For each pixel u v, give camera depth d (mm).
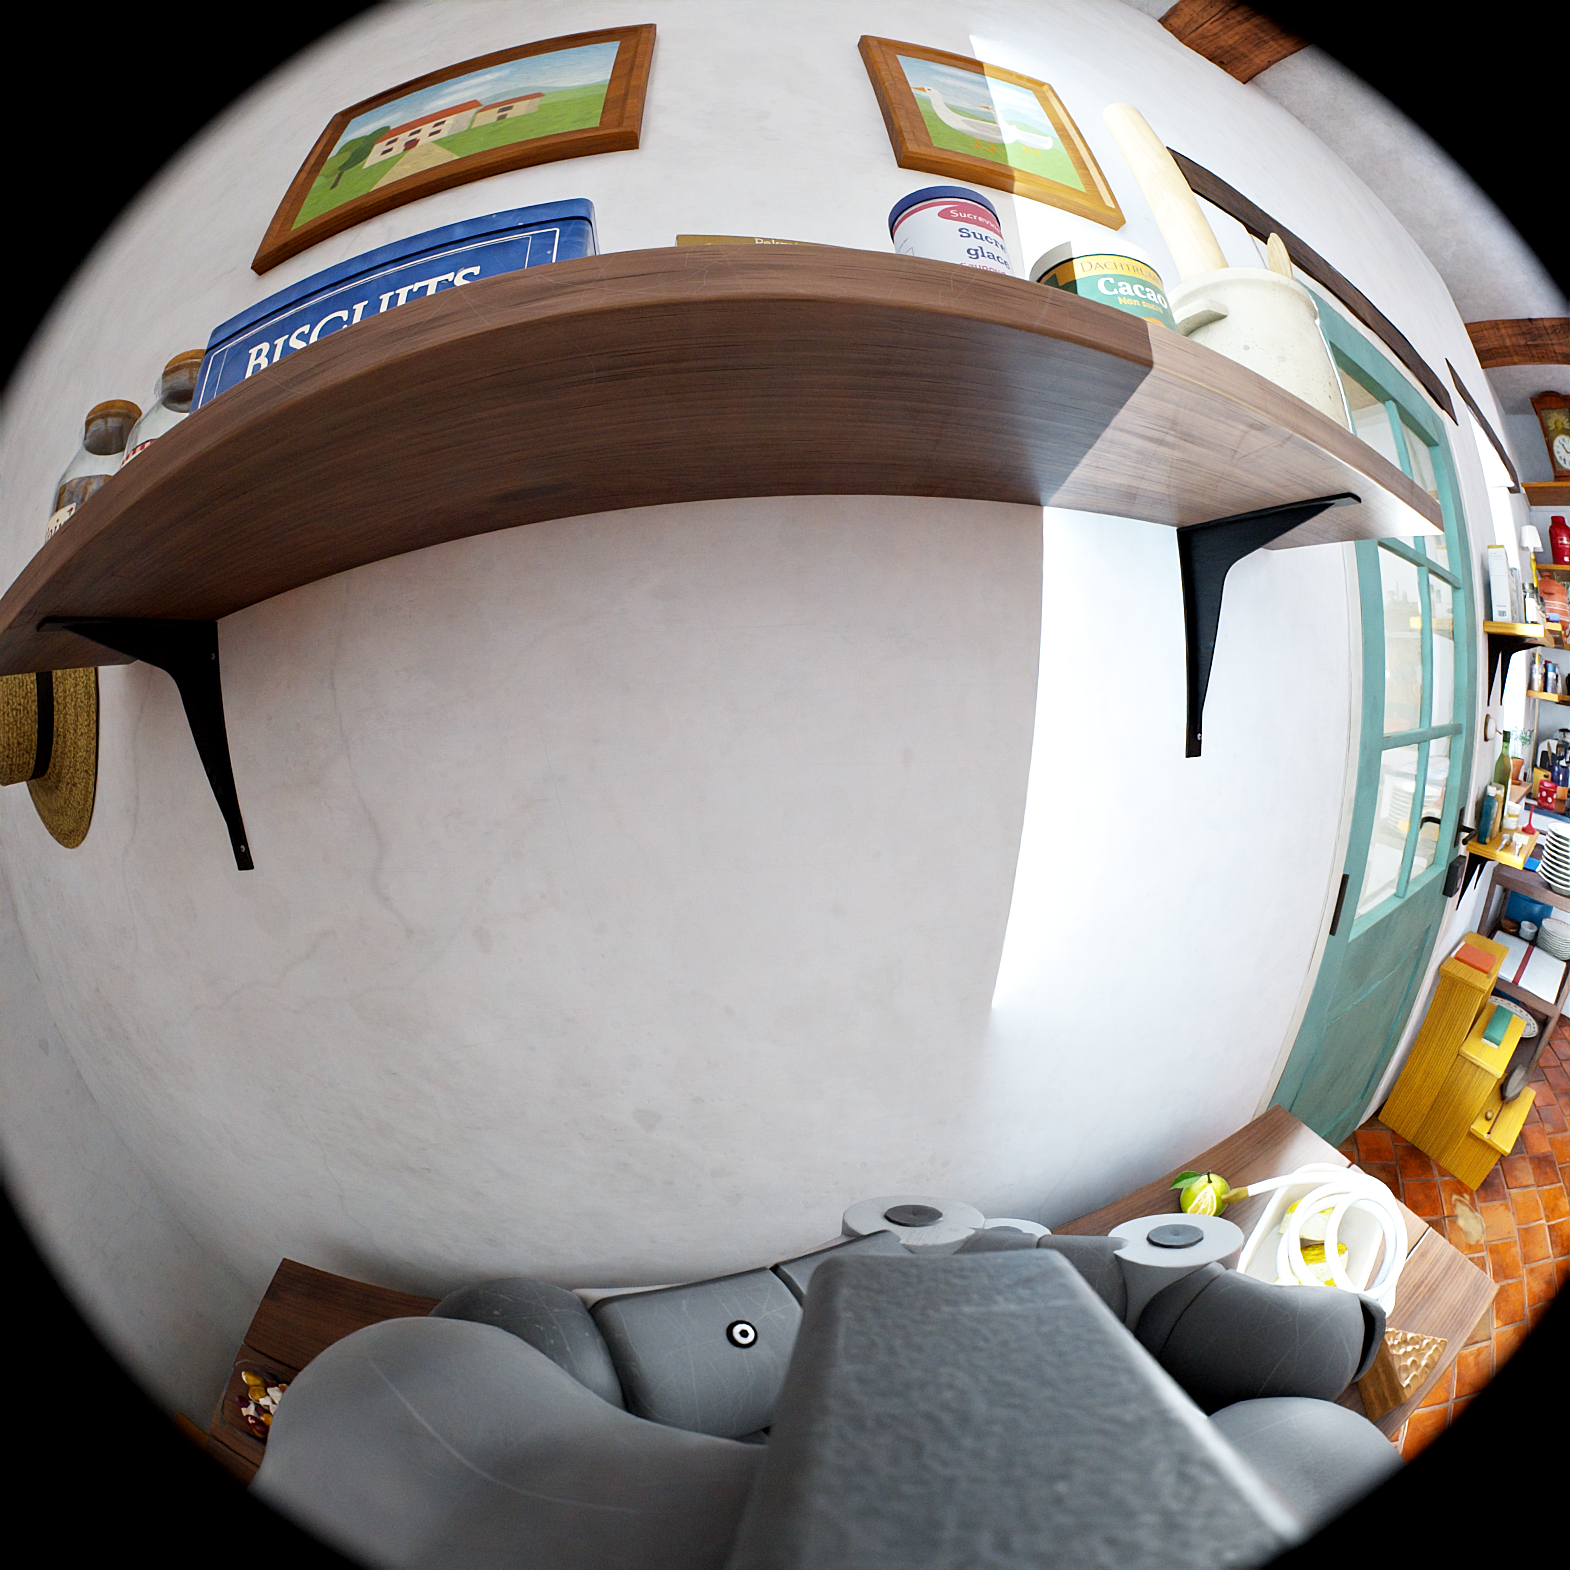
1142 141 187
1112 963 477
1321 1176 309
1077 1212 584
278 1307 225
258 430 102
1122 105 170
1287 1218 310
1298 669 461
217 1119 335
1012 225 312
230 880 308
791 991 417
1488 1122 495
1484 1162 438
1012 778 414
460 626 320
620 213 262
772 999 416
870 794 396
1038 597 389
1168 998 509
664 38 178
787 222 289
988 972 448
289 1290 258
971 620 383
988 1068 474
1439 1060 741
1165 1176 477
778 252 122
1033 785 419
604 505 308
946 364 172
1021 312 138
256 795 304
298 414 107
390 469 178
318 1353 198
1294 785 491
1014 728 406
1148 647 416
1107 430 220
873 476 310
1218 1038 554
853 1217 70
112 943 270
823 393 197
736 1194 458
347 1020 354
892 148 275
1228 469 241
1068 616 397
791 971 414
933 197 186
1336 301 384
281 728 301
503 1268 440
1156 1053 527
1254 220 324
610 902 378
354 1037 358
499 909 363
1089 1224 446
